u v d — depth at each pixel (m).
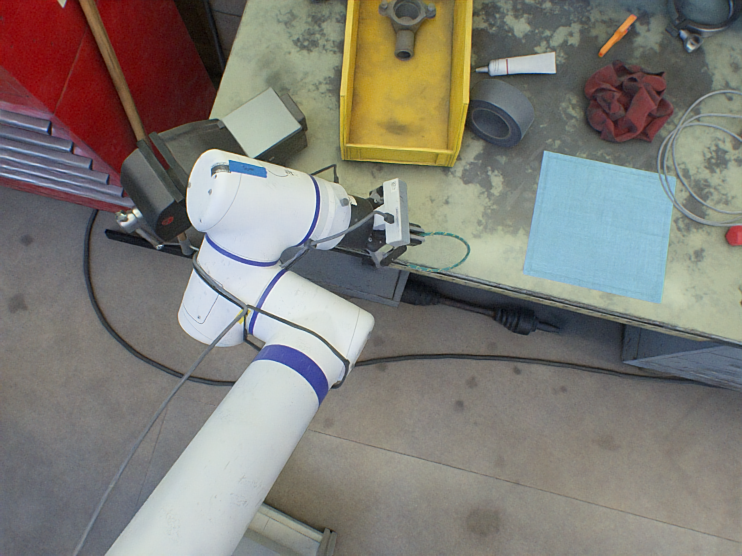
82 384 1.962
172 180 0.939
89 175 1.509
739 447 1.926
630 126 1.111
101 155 1.386
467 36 0.968
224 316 0.751
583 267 1.071
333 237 0.737
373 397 1.955
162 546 0.506
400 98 1.135
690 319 1.053
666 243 1.081
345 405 1.949
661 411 1.948
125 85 1.336
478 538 1.865
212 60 2.088
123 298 2.022
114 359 1.979
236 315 0.742
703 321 1.052
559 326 2.006
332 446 1.922
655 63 1.157
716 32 1.160
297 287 0.742
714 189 1.104
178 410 1.945
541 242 1.081
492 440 1.927
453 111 1.056
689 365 1.593
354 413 1.944
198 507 0.534
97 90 1.308
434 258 1.075
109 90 1.355
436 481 1.900
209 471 0.559
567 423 1.939
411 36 1.125
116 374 1.969
